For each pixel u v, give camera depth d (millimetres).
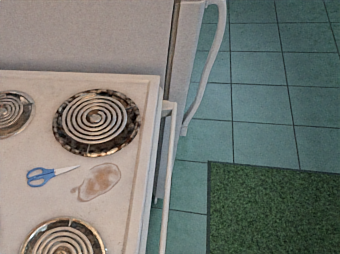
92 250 689
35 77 1041
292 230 1521
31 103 975
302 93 1942
